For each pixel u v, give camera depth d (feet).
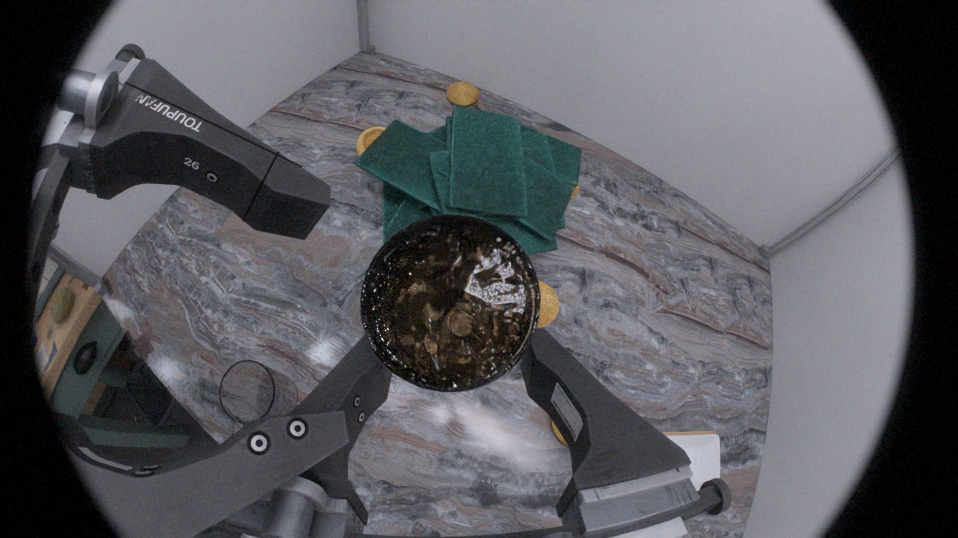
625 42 1.512
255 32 1.416
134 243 1.286
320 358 1.234
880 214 0.940
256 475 0.170
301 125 1.843
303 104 1.946
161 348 1.094
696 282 1.720
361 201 1.625
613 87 1.780
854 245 1.135
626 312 1.549
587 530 0.217
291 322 1.280
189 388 1.053
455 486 1.083
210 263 1.330
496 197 1.391
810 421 1.041
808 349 1.282
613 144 2.114
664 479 0.246
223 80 1.421
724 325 1.608
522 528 1.028
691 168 1.908
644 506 0.230
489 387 1.288
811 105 1.096
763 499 1.050
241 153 0.263
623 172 2.064
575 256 1.660
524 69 1.983
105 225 1.086
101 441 1.460
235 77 1.486
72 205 0.839
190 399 1.033
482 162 1.431
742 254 1.924
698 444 1.159
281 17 1.507
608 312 1.533
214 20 1.129
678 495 0.233
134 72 0.183
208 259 1.337
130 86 0.179
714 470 1.066
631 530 0.223
